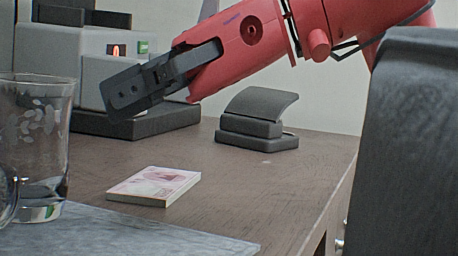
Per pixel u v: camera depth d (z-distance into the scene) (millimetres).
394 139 296
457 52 260
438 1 1426
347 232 348
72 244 587
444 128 246
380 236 289
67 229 624
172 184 812
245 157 1067
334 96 1467
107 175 860
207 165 980
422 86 278
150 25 1533
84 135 1105
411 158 271
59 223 639
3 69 1343
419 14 643
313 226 736
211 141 1174
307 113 1478
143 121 1119
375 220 300
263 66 630
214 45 609
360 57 1456
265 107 1165
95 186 801
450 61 268
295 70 1480
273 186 896
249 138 1135
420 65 295
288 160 1081
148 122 1137
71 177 831
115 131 1099
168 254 588
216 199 802
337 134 1408
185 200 783
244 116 1167
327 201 849
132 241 611
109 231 631
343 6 625
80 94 1117
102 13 1344
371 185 315
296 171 1005
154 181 817
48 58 1125
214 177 911
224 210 759
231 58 607
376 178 310
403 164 278
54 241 590
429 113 263
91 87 1108
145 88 614
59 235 606
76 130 1116
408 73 302
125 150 1023
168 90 615
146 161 964
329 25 629
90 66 1107
